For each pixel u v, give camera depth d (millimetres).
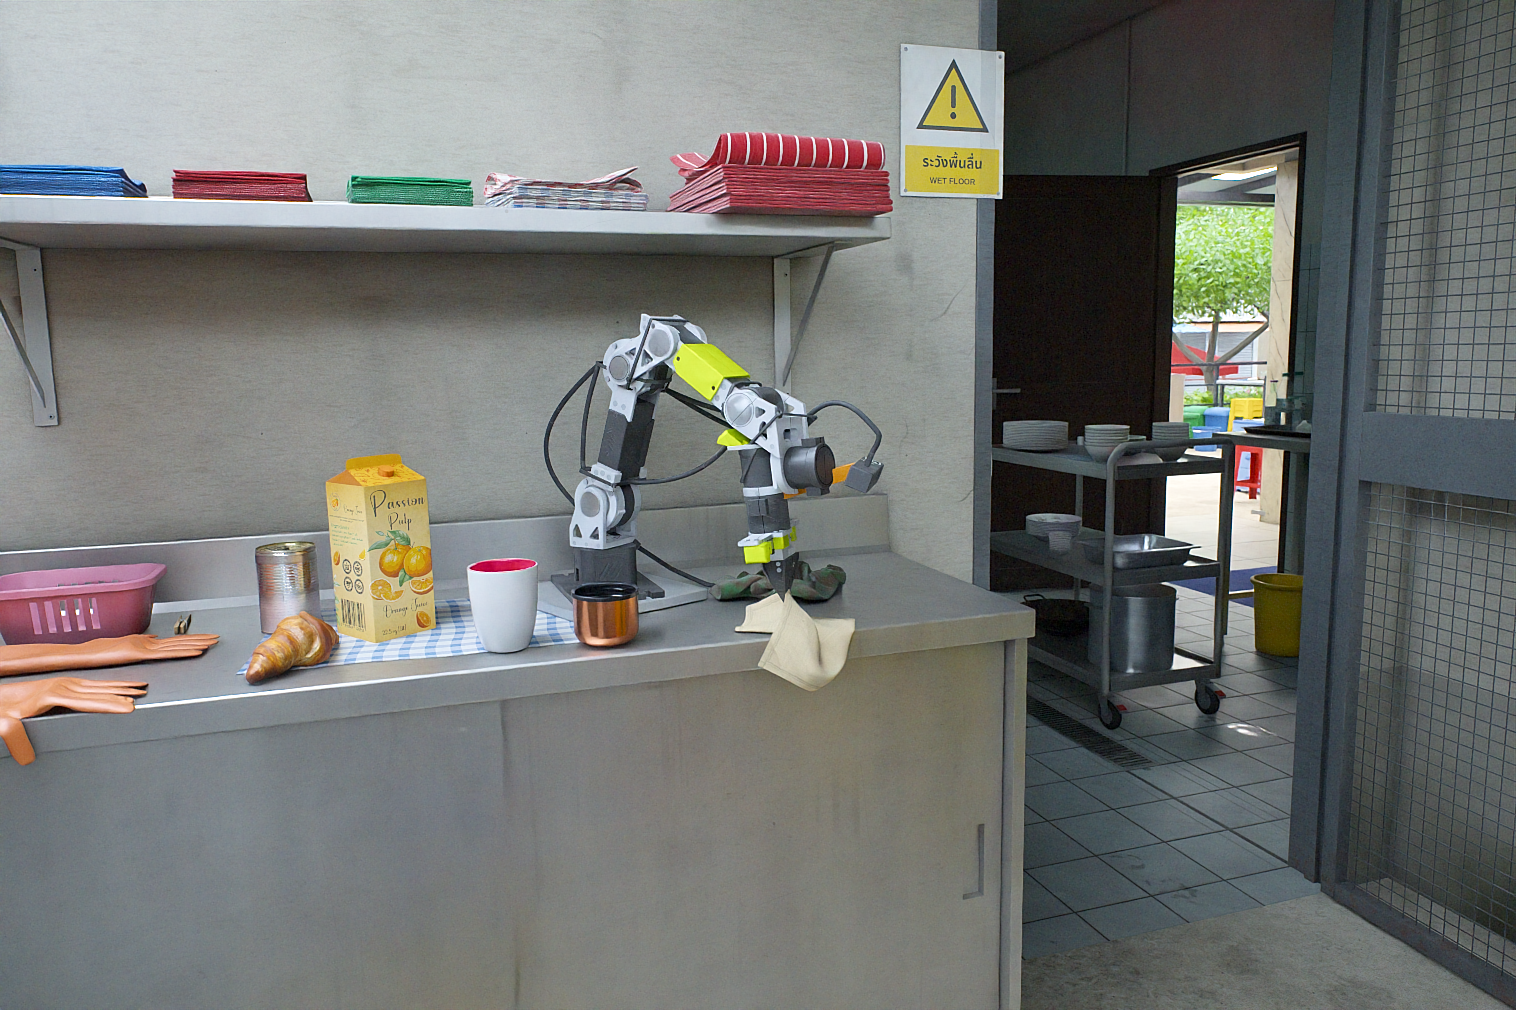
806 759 1404
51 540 1475
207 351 1508
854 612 1436
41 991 1125
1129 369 5172
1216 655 3443
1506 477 1866
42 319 1434
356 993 1232
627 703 1315
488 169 1599
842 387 1827
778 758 1391
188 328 1497
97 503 1488
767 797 1393
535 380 1660
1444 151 2170
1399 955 2099
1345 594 2217
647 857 1349
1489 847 2167
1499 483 1879
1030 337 5078
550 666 1233
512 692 1222
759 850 1399
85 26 1414
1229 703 3576
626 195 1457
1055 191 4999
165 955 1160
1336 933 2181
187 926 1163
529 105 1606
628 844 1339
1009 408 5107
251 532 1556
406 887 1235
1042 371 5110
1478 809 2184
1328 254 2258
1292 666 3973
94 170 1255
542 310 1650
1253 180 12270
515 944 1308
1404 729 2338
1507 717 1908
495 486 1660
